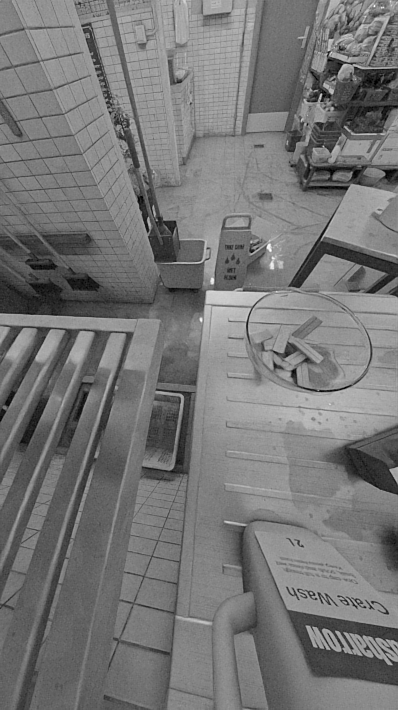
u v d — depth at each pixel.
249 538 0.192
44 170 0.679
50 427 0.145
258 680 0.162
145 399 0.158
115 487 0.123
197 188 2.414
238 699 0.092
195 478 0.242
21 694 0.086
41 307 1.555
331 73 2.159
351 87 1.669
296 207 2.031
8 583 0.258
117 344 0.178
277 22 2.333
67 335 0.197
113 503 0.119
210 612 0.188
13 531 0.116
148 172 0.827
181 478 0.794
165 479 0.761
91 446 0.139
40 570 0.106
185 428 0.987
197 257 1.420
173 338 1.318
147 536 0.402
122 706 0.159
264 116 3.191
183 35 2.425
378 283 0.724
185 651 0.174
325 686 0.078
